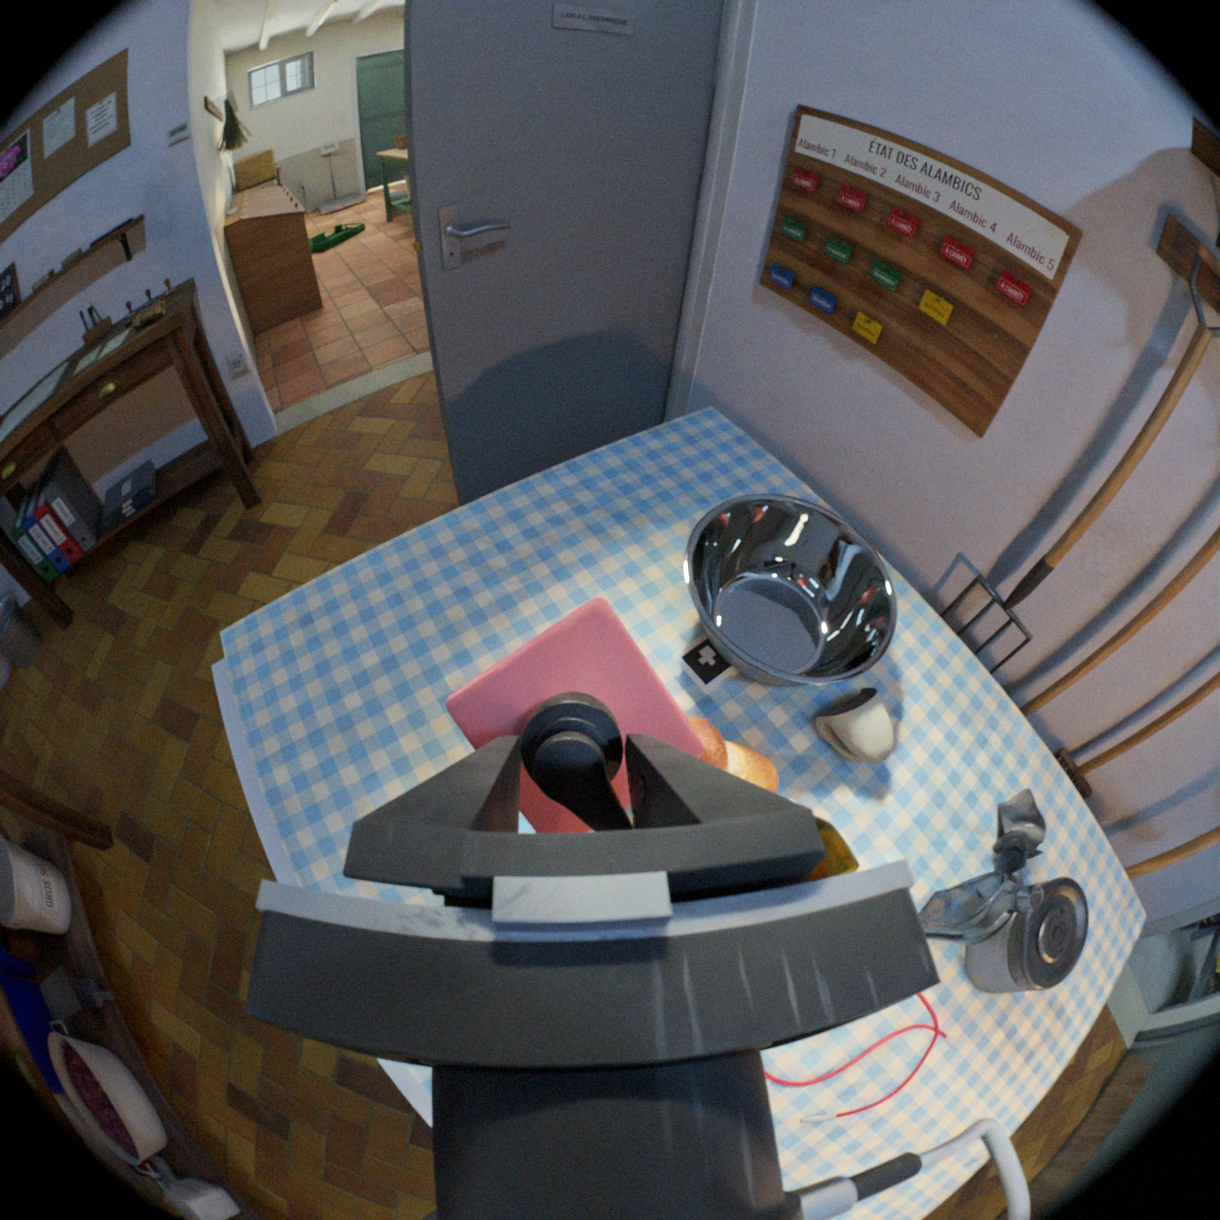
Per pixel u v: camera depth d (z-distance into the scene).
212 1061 0.642
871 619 0.666
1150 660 0.650
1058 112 0.300
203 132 1.213
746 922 0.060
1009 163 0.481
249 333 2.374
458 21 0.468
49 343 0.876
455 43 0.512
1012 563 0.945
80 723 1.139
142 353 1.021
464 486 1.457
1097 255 0.445
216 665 0.639
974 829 0.564
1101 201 0.363
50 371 0.946
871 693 0.636
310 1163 0.512
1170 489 0.515
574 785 0.143
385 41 3.252
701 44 0.737
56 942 0.533
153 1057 0.551
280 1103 0.630
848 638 0.697
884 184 0.734
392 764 0.591
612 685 0.197
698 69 0.807
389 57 3.578
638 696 0.198
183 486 1.516
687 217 1.223
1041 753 0.627
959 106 0.472
